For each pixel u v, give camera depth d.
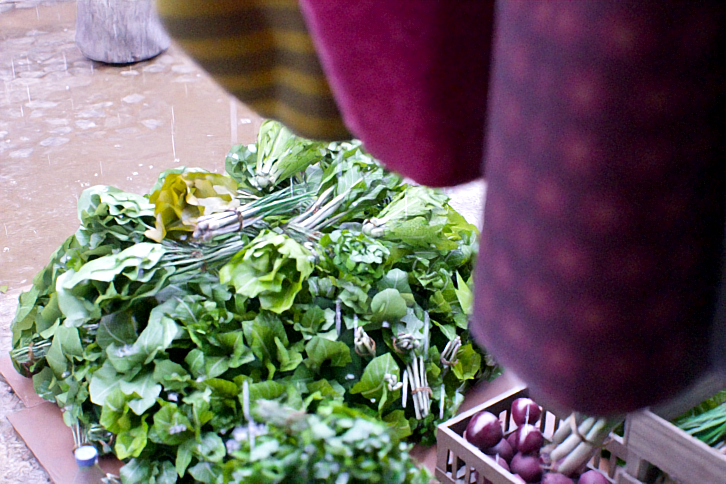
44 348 2.120
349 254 2.073
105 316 1.958
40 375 2.156
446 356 2.062
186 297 1.970
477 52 0.818
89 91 4.268
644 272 0.672
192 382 1.867
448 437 1.896
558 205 0.677
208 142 3.747
